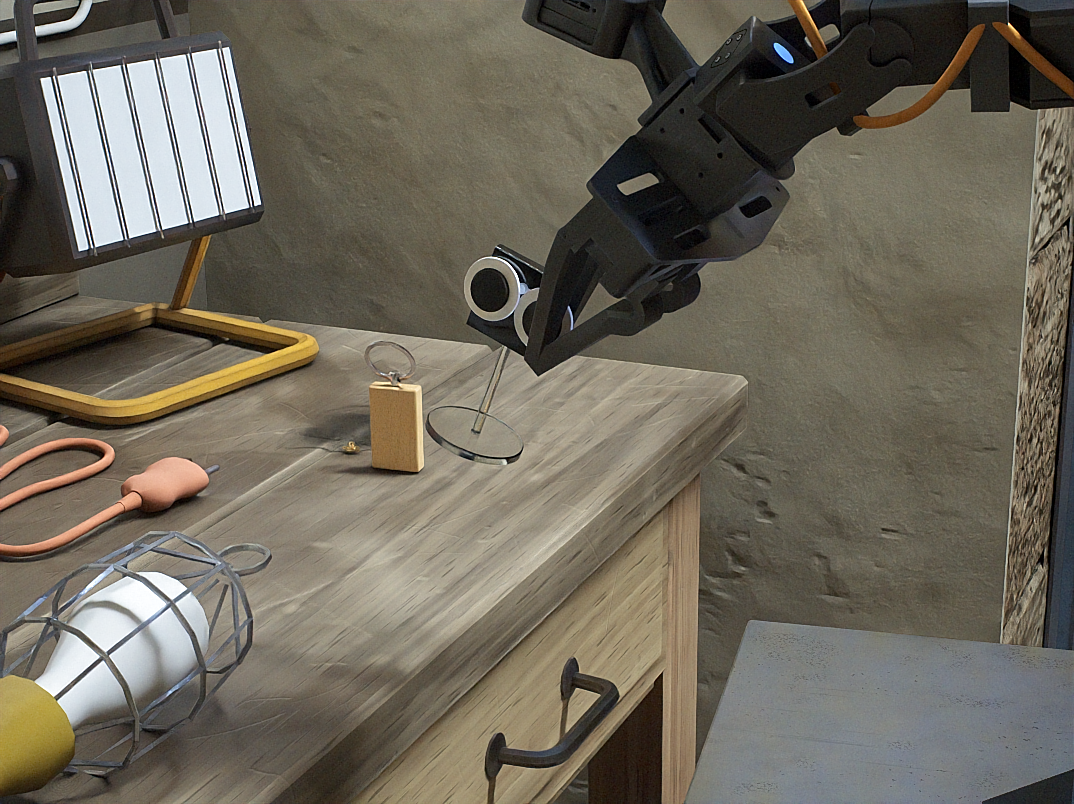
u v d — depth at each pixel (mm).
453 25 1540
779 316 1497
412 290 1626
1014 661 1078
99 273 1569
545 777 1123
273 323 1434
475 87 1548
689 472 1212
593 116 1513
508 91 1537
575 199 1540
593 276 859
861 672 1067
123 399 1267
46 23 1472
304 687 871
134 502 1060
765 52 765
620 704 1233
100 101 1221
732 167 792
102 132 1222
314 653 904
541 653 1094
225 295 1705
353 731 842
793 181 1462
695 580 1341
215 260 1699
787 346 1502
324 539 1036
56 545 1015
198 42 1291
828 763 971
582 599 1142
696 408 1237
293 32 1602
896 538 1510
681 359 1542
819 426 1510
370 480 1120
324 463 1147
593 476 1122
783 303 1493
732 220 820
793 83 753
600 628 1175
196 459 1157
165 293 1656
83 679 782
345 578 986
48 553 1022
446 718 989
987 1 708
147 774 798
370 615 944
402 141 1589
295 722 840
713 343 1527
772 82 754
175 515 1072
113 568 802
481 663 957
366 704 857
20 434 1208
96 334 1381
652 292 809
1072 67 718
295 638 920
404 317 1636
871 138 1428
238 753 814
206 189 1289
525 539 1033
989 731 1001
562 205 1546
